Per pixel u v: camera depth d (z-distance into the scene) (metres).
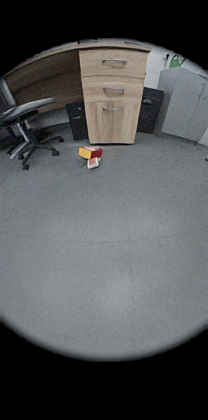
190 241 0.342
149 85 0.649
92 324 0.185
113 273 0.296
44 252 0.327
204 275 0.246
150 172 0.584
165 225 0.393
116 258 0.327
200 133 0.762
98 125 0.606
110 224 0.402
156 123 0.899
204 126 0.670
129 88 0.374
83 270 0.301
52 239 0.360
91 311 0.215
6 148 1.056
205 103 0.452
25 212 0.426
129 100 0.444
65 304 0.223
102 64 0.247
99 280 0.282
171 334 0.131
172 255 0.319
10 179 0.584
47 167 0.628
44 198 0.476
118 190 0.501
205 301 0.178
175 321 0.163
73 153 0.716
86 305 0.227
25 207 0.443
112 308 0.223
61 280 0.274
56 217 0.417
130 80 0.329
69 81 0.535
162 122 0.780
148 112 0.772
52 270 0.291
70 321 0.185
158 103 0.667
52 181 0.545
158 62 0.388
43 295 0.230
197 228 0.372
